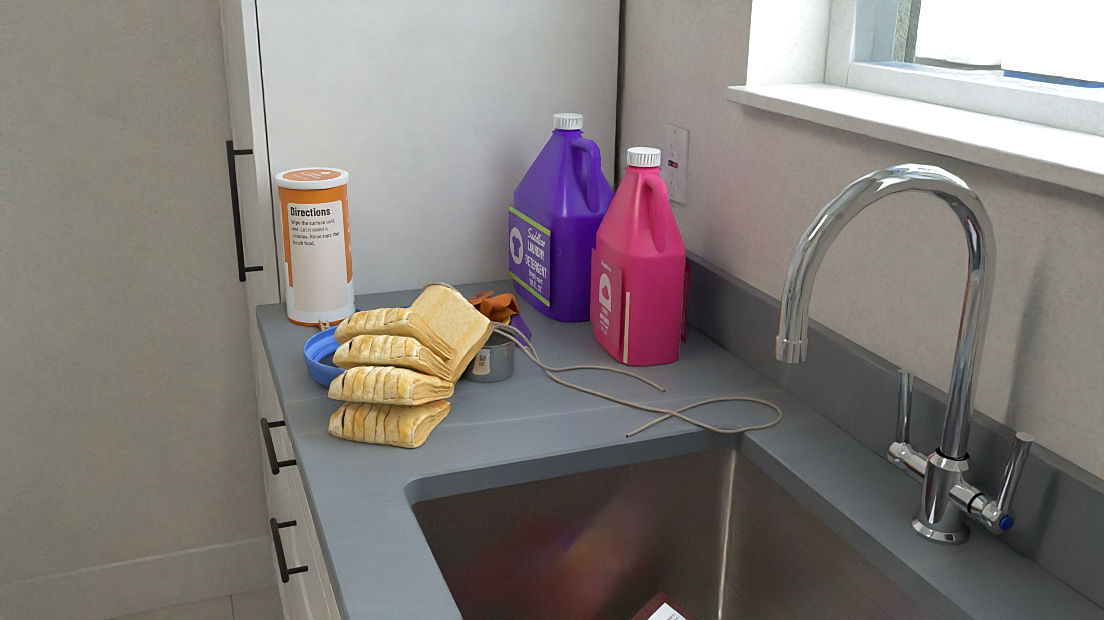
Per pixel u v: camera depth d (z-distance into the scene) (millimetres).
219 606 2293
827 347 1158
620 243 1292
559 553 1135
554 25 1568
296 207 1394
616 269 1300
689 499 1180
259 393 2138
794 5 1289
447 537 1077
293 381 1263
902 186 788
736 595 1202
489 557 1103
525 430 1140
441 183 1584
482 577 1108
